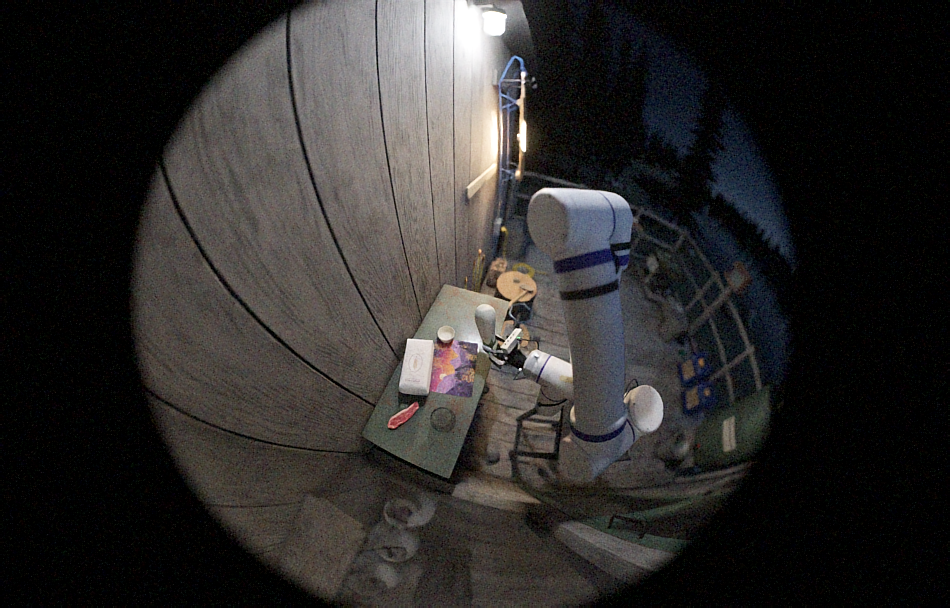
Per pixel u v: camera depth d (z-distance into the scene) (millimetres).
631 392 437
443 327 846
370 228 433
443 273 1011
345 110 229
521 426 1241
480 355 798
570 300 364
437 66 362
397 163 434
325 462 388
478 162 1011
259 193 166
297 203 236
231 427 143
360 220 393
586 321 344
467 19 294
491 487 730
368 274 476
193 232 87
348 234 373
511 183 2294
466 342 834
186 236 77
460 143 721
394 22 151
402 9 129
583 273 332
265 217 190
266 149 144
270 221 201
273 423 238
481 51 506
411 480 588
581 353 363
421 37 238
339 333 420
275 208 201
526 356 603
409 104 365
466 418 634
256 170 146
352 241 391
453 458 540
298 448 299
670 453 804
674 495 341
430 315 924
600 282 321
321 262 326
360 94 234
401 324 721
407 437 581
